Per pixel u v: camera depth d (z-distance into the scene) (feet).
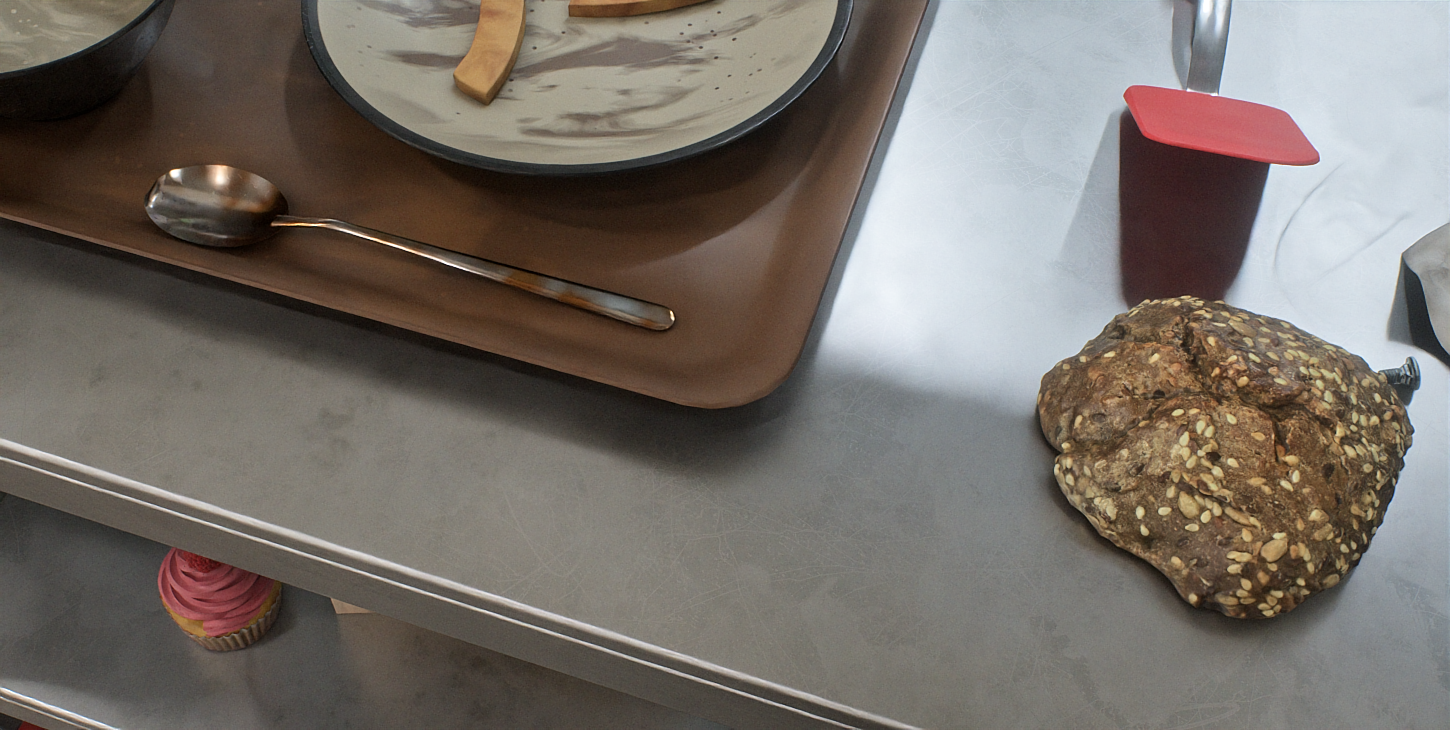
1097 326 1.719
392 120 1.791
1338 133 1.904
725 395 1.574
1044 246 1.796
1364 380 1.527
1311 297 1.739
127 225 1.795
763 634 1.487
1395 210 1.821
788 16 1.946
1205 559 1.467
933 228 1.817
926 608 1.501
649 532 1.562
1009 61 2.000
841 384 1.675
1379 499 1.483
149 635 2.591
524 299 1.729
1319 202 1.831
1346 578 1.513
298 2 2.066
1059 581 1.517
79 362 1.716
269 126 1.915
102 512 1.700
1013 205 1.838
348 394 1.680
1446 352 1.686
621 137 1.825
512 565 1.541
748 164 1.856
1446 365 1.675
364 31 1.938
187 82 1.969
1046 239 1.803
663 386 1.585
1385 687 1.440
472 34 1.984
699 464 1.613
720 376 1.618
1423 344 1.694
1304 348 1.533
